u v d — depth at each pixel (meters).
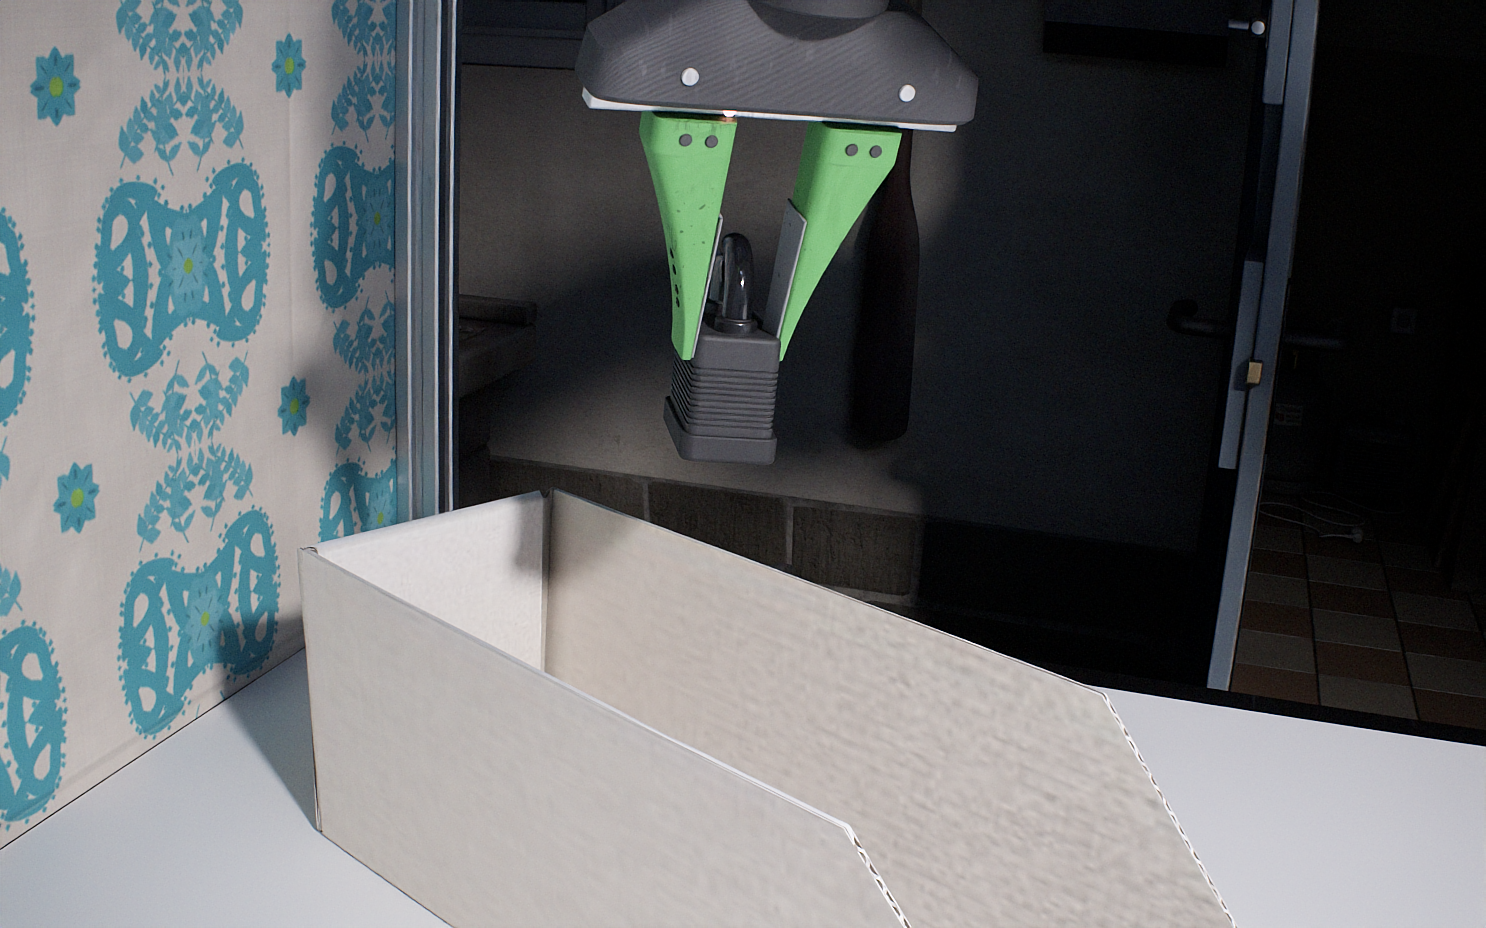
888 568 2.427
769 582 0.691
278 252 0.852
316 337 0.901
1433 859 0.750
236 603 0.859
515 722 0.593
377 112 0.928
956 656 0.627
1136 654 2.352
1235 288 2.177
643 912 0.565
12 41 0.635
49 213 0.675
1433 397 4.537
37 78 0.654
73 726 0.736
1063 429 2.296
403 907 0.677
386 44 0.926
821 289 2.345
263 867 0.699
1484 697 3.202
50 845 0.700
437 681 0.627
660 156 0.533
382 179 0.945
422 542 0.727
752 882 0.518
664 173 0.537
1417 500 4.536
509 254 2.471
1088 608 2.352
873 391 2.282
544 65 2.409
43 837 0.706
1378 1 4.295
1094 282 2.228
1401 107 4.353
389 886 0.692
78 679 0.736
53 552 0.709
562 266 2.451
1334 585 3.816
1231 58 2.095
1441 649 3.446
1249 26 1.281
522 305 2.309
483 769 0.617
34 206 0.665
